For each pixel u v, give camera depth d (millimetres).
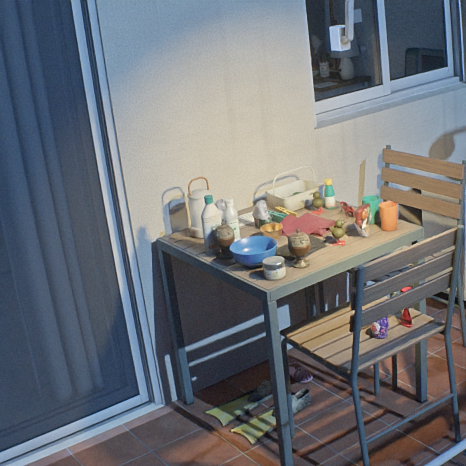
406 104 3728
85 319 3104
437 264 2566
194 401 3322
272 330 2566
